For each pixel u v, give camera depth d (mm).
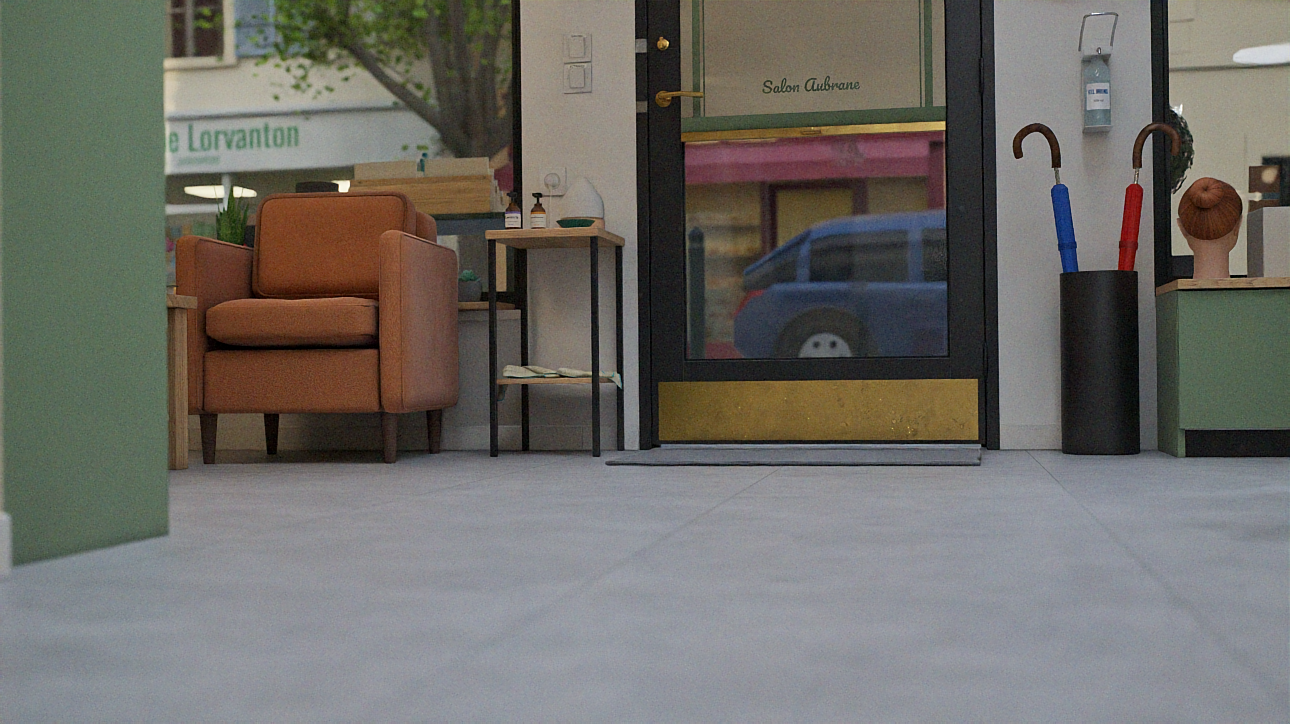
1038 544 1907
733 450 4143
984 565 1708
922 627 1301
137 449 2059
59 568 1769
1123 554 1794
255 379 3826
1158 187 4191
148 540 2067
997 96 4160
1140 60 4082
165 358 2136
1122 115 4092
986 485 2890
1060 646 1204
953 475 3174
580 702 1019
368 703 1022
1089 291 3855
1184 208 3883
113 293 2004
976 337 4170
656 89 4359
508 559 1814
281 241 4140
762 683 1074
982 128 4208
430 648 1227
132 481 2045
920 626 1306
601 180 4392
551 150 4423
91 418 1948
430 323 4026
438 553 1882
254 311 3797
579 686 1071
